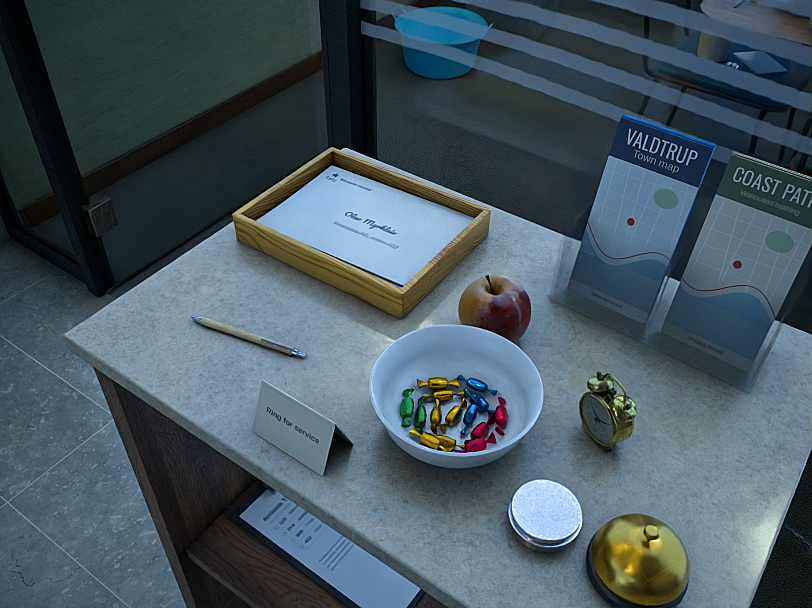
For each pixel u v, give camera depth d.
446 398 0.762
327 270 0.894
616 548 0.612
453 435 0.737
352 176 1.040
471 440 0.725
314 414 0.695
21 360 2.032
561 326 0.862
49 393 1.949
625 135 0.798
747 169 0.739
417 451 0.670
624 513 0.684
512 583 0.633
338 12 1.091
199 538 1.162
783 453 0.736
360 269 0.899
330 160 1.065
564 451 0.734
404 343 0.761
